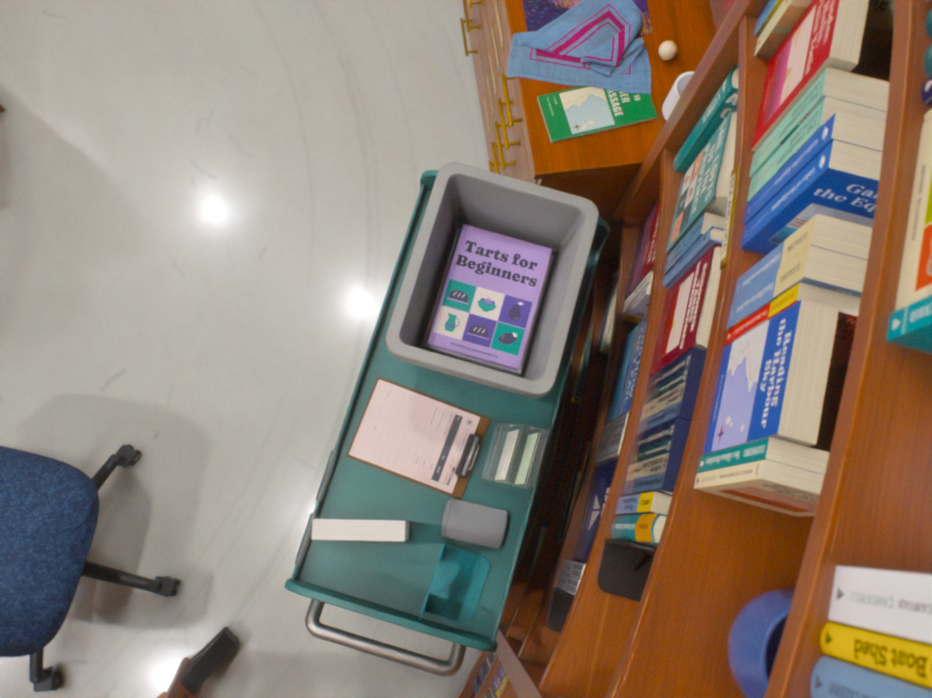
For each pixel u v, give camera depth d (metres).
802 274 0.775
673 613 0.900
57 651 2.168
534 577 1.867
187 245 2.432
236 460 2.296
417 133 2.540
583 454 1.848
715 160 1.211
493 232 1.480
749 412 0.823
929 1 0.644
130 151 2.492
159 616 2.196
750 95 1.046
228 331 2.378
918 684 0.449
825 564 0.543
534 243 1.477
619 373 1.632
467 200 1.402
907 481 0.558
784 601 0.819
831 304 0.777
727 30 1.130
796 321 0.763
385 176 2.504
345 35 2.607
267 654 2.185
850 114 0.788
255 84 2.557
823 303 0.777
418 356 1.261
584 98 1.624
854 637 0.494
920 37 0.636
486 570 1.356
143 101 2.530
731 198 1.020
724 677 0.887
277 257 2.433
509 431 1.398
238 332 2.378
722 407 0.914
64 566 1.794
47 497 1.799
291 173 2.495
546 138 1.609
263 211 2.464
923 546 0.549
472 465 1.378
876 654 0.466
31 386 2.321
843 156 0.778
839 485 0.556
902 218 0.602
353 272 2.432
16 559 1.749
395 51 2.601
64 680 2.152
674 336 1.245
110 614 2.193
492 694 1.730
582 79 1.638
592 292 2.303
